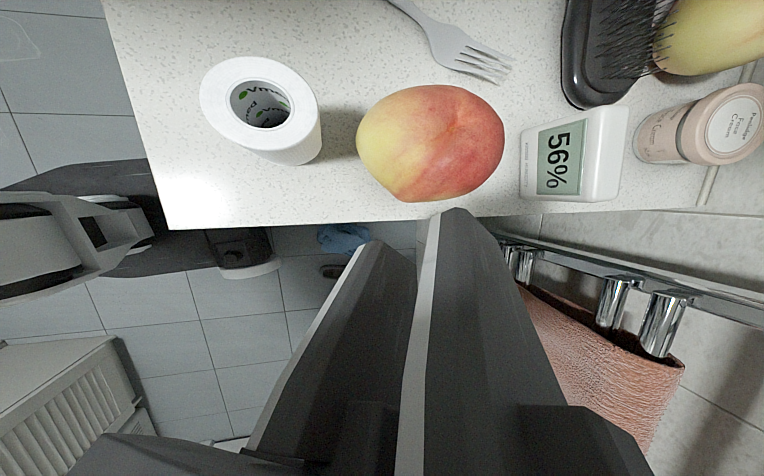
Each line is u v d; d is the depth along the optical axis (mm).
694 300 215
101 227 582
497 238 462
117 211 542
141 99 152
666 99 217
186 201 173
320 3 154
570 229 403
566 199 174
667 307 219
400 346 58
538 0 176
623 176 232
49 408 759
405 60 172
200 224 178
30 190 699
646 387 235
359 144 143
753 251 230
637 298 322
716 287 207
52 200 401
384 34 165
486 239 62
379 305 60
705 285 213
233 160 170
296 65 161
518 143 204
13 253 329
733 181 237
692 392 281
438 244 52
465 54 177
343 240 992
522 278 388
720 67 173
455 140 122
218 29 149
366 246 77
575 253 322
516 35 180
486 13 172
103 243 566
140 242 661
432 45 169
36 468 710
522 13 176
